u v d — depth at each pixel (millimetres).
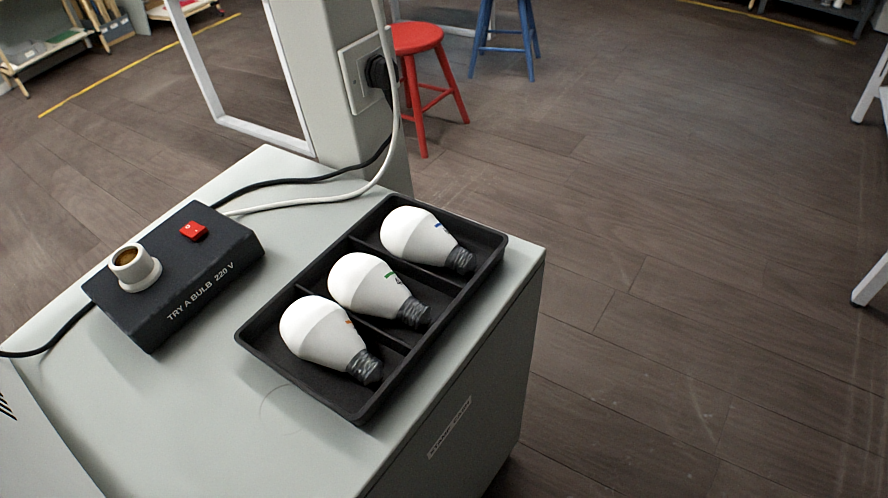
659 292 1321
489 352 481
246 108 2256
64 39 2972
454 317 446
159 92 2527
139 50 3147
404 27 1710
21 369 423
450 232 523
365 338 435
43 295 1444
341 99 530
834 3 2728
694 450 995
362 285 414
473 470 698
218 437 373
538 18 2885
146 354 435
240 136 2065
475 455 657
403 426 377
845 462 921
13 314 1387
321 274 484
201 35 3191
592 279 1371
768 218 1505
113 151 2094
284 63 1561
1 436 252
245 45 2914
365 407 359
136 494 336
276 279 497
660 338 1214
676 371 1142
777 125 1915
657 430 1040
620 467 987
